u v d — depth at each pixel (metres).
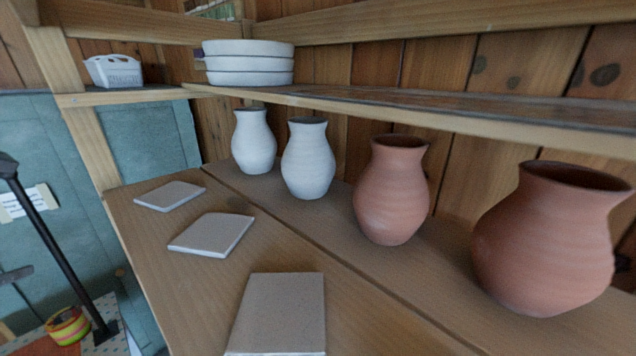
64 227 0.902
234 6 0.680
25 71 0.991
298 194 0.451
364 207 0.316
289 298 0.253
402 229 0.308
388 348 0.216
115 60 1.105
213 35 0.561
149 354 1.369
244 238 0.353
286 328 0.224
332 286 0.277
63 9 0.387
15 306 0.861
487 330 0.232
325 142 0.432
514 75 0.323
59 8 0.384
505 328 0.233
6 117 0.724
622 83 0.264
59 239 0.901
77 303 1.003
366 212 0.316
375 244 0.344
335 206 0.438
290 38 0.532
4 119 0.722
